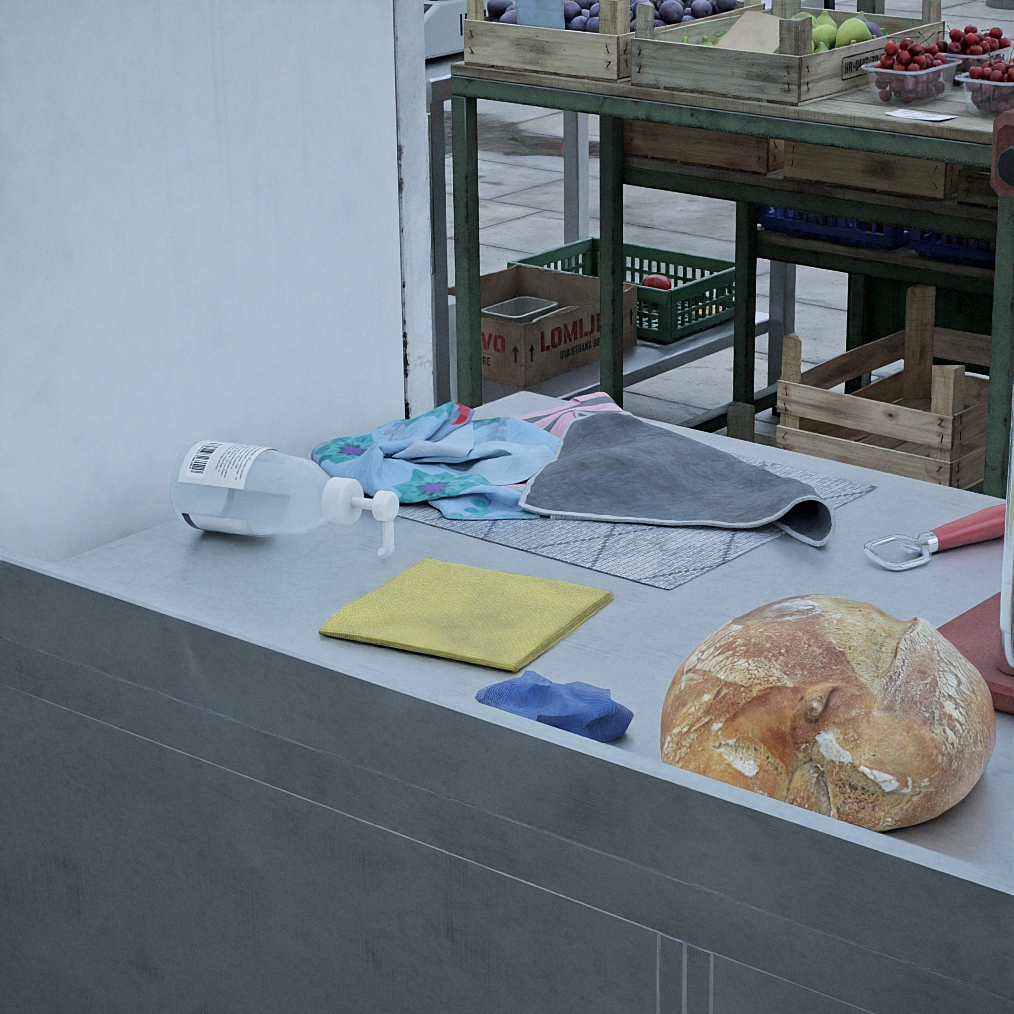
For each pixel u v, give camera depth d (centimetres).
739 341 466.8
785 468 200.4
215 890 161.8
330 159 204.0
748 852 131.7
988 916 122.8
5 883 177.1
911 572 178.6
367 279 210.5
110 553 184.5
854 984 129.5
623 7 369.0
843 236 450.1
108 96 184.2
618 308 432.2
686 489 193.2
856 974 129.2
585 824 138.8
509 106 829.9
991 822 141.6
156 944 167.6
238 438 202.3
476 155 394.3
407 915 150.5
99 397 189.6
